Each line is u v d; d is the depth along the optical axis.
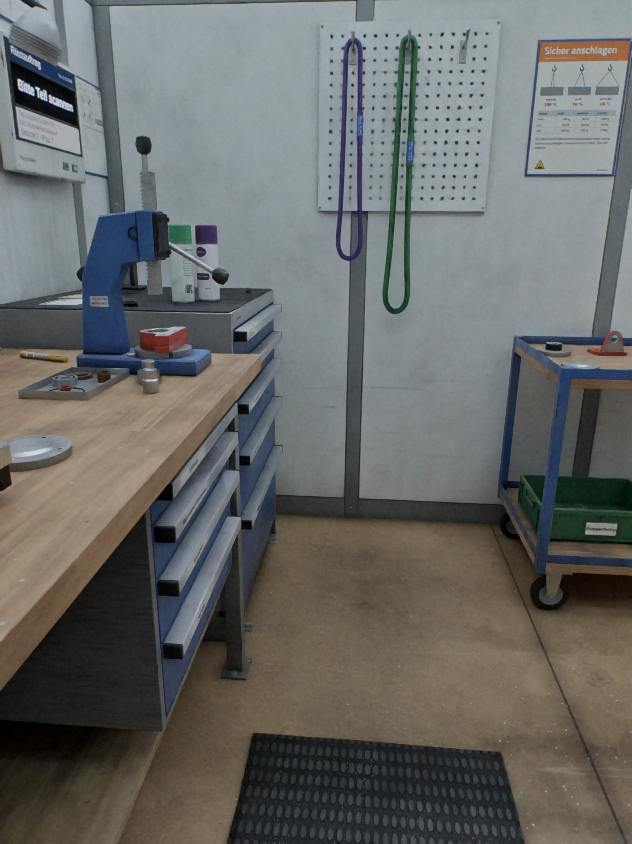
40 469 0.760
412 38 2.024
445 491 2.557
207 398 1.097
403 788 1.333
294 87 2.162
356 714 1.548
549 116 2.115
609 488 2.261
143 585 0.965
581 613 1.972
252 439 1.810
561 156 2.148
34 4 1.069
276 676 1.678
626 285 2.258
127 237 1.233
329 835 1.227
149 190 1.216
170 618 1.069
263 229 2.313
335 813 1.274
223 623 1.650
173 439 0.876
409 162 2.133
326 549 2.360
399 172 2.198
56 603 0.522
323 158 2.207
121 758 1.128
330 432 2.526
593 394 2.385
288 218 2.293
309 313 2.390
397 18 2.073
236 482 1.435
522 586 2.122
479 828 1.245
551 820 1.272
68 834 0.985
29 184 1.786
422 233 2.267
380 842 1.214
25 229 1.773
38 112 1.711
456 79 2.097
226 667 1.701
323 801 1.301
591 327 2.313
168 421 0.960
